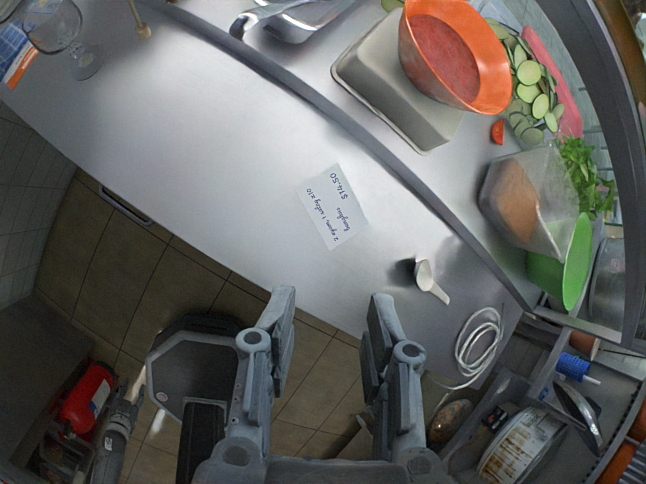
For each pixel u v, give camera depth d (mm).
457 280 485
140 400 590
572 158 406
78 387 656
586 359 812
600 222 808
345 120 349
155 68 275
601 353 760
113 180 283
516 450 635
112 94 260
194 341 850
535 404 948
